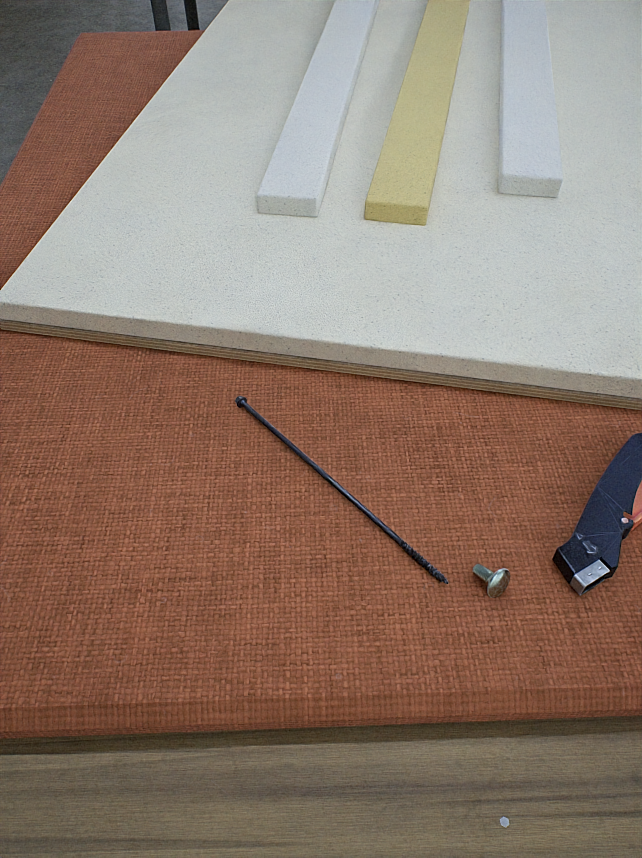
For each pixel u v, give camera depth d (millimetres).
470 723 495
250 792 467
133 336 699
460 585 528
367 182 840
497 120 941
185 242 761
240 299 696
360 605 518
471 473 597
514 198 813
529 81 963
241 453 614
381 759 480
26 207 878
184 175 854
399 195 775
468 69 1050
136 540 556
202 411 647
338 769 476
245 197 820
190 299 697
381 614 513
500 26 1160
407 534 558
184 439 625
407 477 595
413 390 663
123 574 537
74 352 702
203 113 963
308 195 778
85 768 478
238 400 642
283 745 487
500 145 868
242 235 769
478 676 482
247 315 680
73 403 655
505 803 462
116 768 478
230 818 457
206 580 533
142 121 949
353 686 478
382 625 507
